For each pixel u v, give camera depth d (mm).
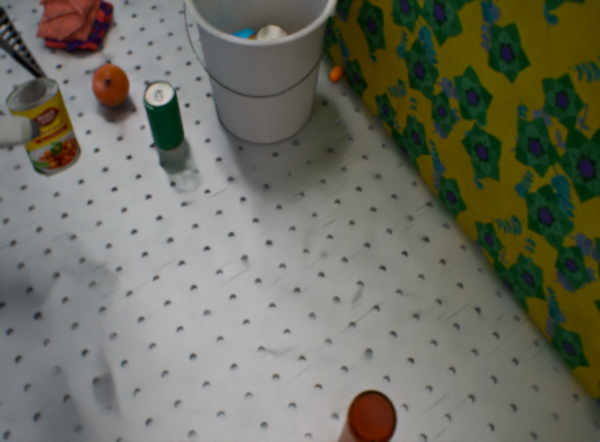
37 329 925
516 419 873
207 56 1002
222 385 890
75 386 881
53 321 933
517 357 924
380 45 1048
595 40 635
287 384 894
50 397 871
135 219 1035
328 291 975
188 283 975
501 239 952
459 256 1015
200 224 1033
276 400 881
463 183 987
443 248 1022
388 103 1105
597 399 881
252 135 1108
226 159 1107
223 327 938
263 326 940
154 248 1006
